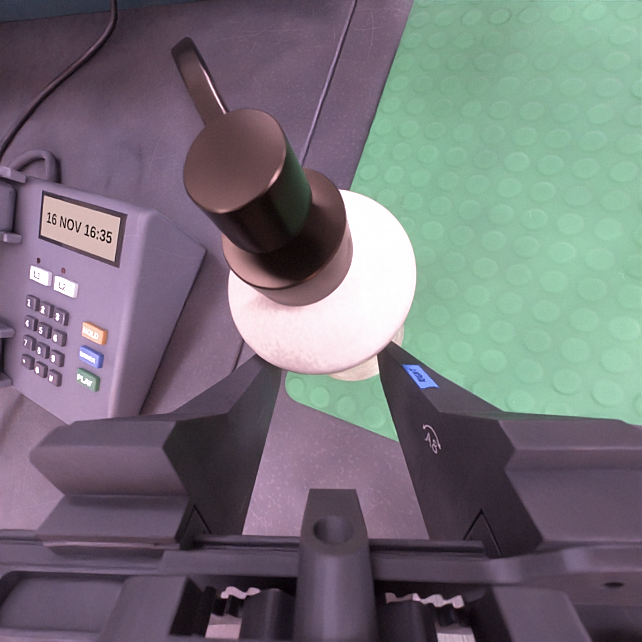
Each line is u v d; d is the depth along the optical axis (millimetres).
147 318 222
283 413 217
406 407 92
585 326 173
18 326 254
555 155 193
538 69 205
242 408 83
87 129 334
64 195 216
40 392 252
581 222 182
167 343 251
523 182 195
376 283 79
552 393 172
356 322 80
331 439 205
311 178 63
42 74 377
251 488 95
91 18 367
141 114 313
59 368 239
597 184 183
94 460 52
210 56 299
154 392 251
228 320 243
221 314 246
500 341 184
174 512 56
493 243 194
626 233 175
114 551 56
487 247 195
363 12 256
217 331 244
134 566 55
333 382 208
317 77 258
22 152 361
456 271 198
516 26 214
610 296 172
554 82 200
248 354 233
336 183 236
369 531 189
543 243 186
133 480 55
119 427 53
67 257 221
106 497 59
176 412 75
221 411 75
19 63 396
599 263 176
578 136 191
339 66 254
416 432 86
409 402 89
